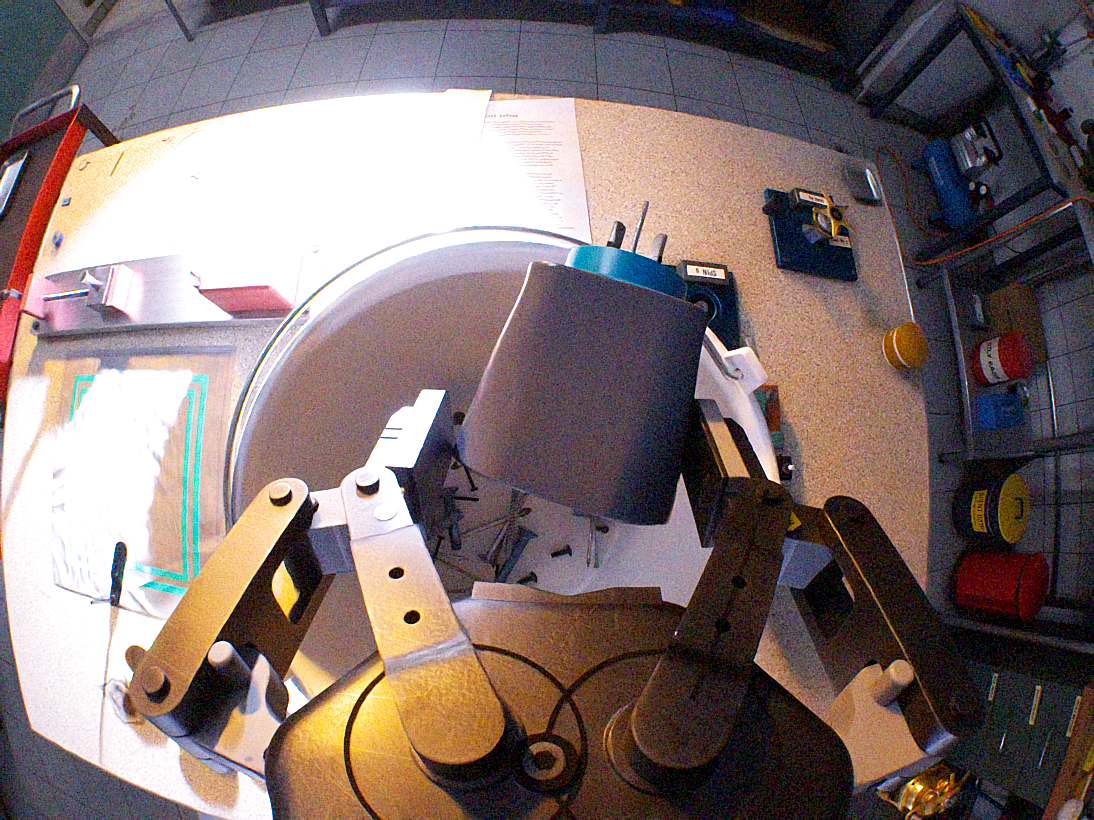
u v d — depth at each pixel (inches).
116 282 18.24
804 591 3.75
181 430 19.46
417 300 11.72
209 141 21.95
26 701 14.86
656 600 2.98
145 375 19.60
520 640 2.67
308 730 2.03
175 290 19.62
